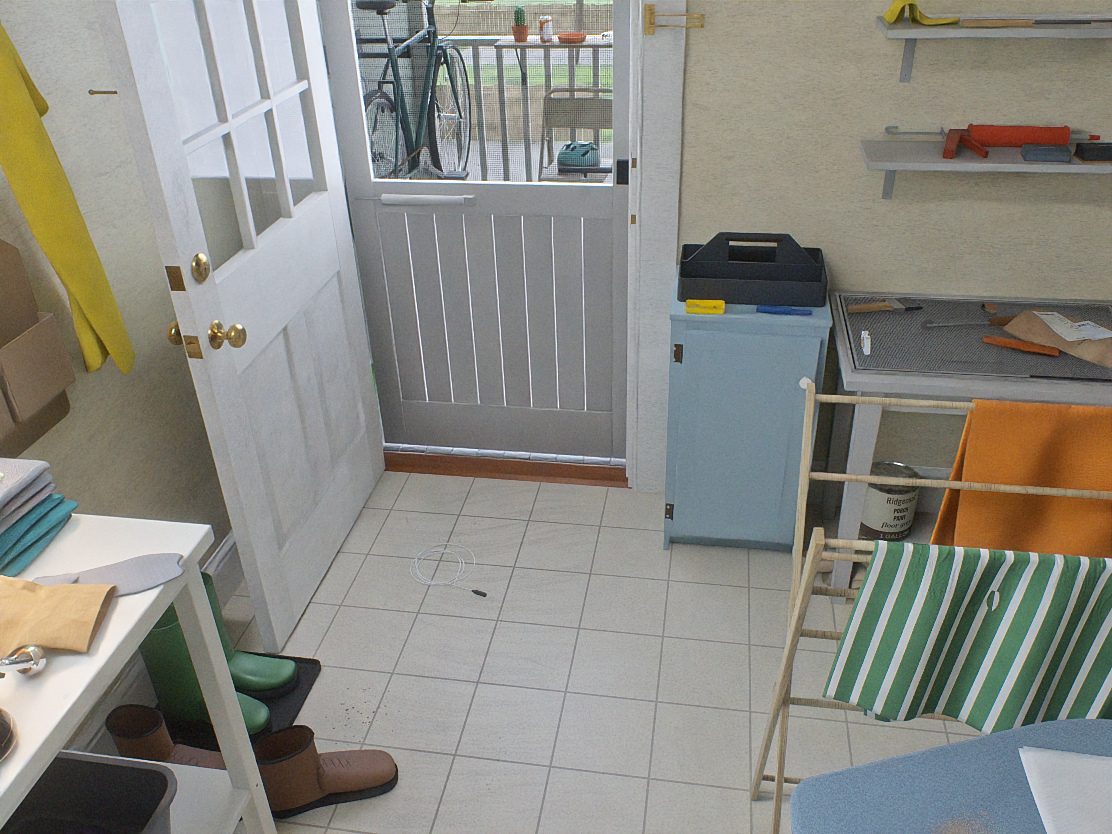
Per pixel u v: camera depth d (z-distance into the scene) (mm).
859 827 1054
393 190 2888
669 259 2681
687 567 2783
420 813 2096
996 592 1242
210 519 2626
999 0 2230
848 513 2459
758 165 2523
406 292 3071
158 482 2364
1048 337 2341
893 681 1321
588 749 2231
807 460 1571
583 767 2187
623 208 2796
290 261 2438
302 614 2662
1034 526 1628
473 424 3288
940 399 2263
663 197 2591
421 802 2120
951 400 2260
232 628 2622
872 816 1066
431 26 4150
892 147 2377
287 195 2418
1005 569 1213
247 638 2587
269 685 2368
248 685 2365
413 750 2244
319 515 2722
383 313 3119
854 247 2594
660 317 2779
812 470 2970
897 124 2411
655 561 2811
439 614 2644
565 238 2883
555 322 3041
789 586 2698
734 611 2617
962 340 2353
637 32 2402
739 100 2445
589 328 3027
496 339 3106
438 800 2123
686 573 2760
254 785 1820
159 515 2377
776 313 2393
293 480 2543
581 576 2763
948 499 1633
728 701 2342
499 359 3143
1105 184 2401
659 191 2584
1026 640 1245
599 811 2086
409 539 2939
